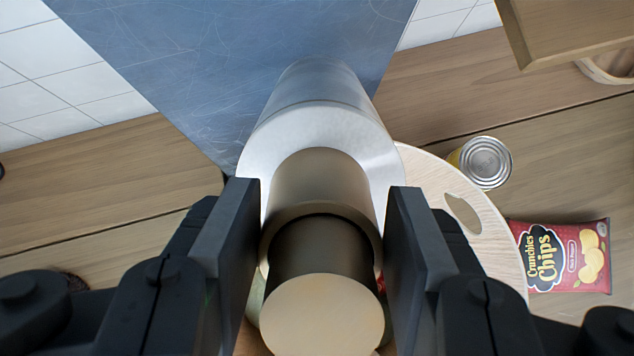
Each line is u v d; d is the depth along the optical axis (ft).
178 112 1.123
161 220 2.257
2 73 1.589
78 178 2.290
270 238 0.332
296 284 0.260
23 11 1.300
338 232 0.305
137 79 0.889
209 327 0.222
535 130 2.338
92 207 2.266
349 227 0.320
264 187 0.455
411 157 1.136
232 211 0.281
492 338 0.178
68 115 2.090
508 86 2.377
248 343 1.641
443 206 1.287
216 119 1.253
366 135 0.434
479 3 2.078
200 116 1.194
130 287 0.201
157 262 0.212
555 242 2.093
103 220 2.256
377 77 1.264
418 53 2.406
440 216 0.313
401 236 0.280
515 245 1.032
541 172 2.302
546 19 0.815
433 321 0.212
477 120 2.346
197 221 0.293
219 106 1.159
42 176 2.291
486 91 2.372
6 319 0.178
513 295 0.206
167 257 0.224
